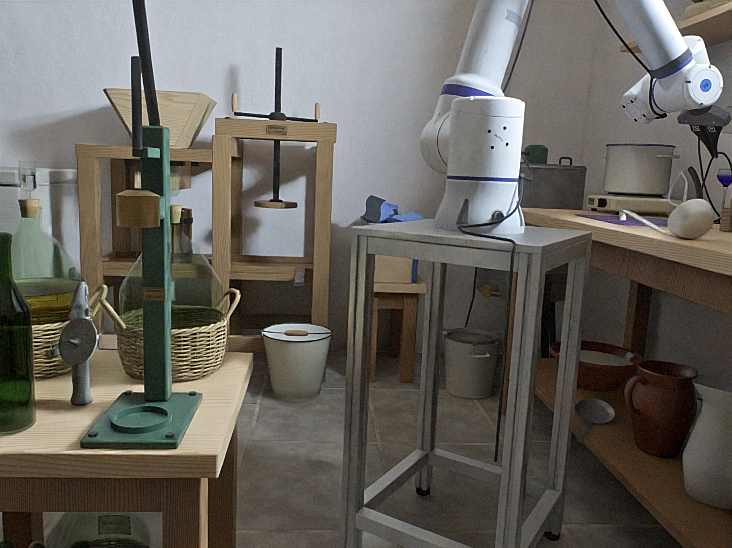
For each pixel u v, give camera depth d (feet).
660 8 4.559
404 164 9.863
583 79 9.839
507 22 4.794
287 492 5.749
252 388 8.392
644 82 5.139
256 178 9.737
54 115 9.370
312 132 8.708
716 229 5.334
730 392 4.259
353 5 9.410
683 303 7.206
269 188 9.777
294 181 9.786
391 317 10.002
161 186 3.216
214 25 9.318
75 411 3.344
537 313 3.735
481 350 8.165
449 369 8.427
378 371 9.334
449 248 3.968
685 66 4.663
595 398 6.510
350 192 9.877
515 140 4.287
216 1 9.264
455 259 3.955
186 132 8.408
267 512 5.403
